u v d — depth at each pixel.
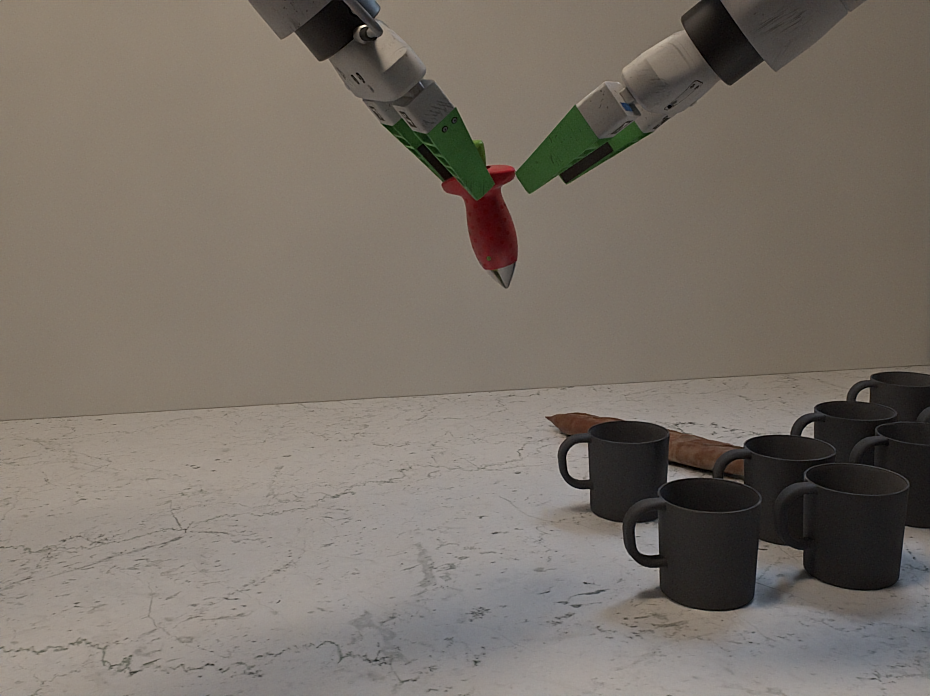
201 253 1.385
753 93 1.453
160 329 1.398
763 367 1.546
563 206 1.447
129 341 1.395
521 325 1.474
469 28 1.375
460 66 1.384
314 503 1.004
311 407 1.419
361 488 1.047
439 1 1.362
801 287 1.527
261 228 1.390
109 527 0.951
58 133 1.325
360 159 1.390
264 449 1.208
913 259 1.545
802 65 1.455
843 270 1.532
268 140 1.367
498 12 1.376
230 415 1.385
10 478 1.119
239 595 0.788
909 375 1.166
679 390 1.459
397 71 0.566
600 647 0.686
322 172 1.386
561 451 0.932
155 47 1.321
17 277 1.356
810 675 0.640
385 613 0.748
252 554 0.873
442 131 0.589
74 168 1.337
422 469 1.108
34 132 1.321
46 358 1.384
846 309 1.546
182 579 0.823
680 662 0.662
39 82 1.309
